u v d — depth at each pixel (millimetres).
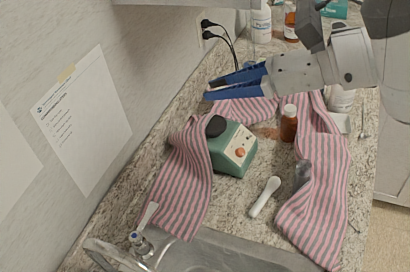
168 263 795
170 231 776
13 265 533
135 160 847
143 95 855
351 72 404
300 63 449
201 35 1077
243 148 856
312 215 777
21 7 442
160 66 899
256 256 729
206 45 1151
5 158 374
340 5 1412
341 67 406
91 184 728
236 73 531
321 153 825
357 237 721
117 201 803
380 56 312
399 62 291
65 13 535
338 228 739
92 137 699
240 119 990
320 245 699
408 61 283
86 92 647
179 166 938
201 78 1116
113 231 809
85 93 645
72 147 644
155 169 944
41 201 587
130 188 849
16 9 435
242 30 1453
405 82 301
